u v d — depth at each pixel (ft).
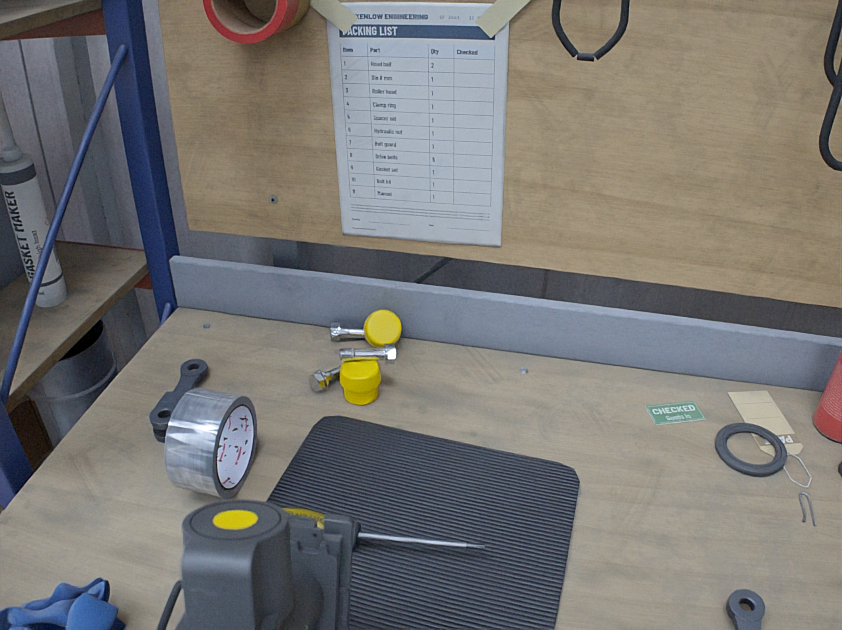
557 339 2.907
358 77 2.519
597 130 2.457
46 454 3.895
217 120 2.735
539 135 2.514
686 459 2.442
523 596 1.936
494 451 2.455
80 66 3.246
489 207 2.713
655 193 2.541
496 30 2.320
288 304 3.093
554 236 2.729
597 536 2.144
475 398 2.726
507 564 2.035
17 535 2.033
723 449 2.453
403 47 2.418
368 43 2.436
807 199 2.414
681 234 2.608
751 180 2.427
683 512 2.225
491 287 3.909
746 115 2.302
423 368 2.883
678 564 2.041
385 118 2.588
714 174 2.448
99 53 3.562
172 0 2.478
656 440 2.529
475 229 2.777
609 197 2.590
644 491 2.309
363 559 2.040
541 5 2.251
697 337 2.762
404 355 2.958
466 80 2.445
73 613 1.654
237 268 3.044
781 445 2.452
